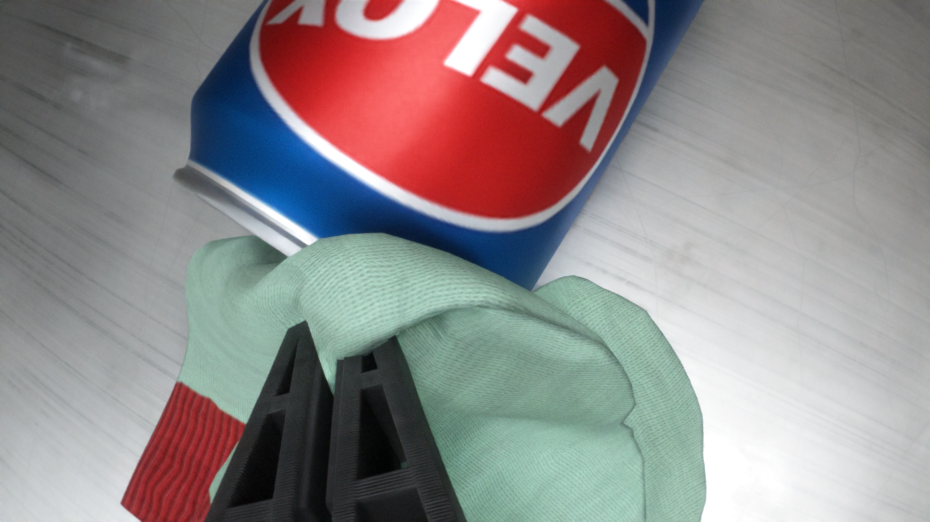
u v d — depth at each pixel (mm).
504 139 97
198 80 167
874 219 144
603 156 114
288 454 71
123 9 175
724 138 151
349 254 79
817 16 154
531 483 135
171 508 145
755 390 141
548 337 83
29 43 178
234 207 96
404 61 92
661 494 136
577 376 90
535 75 97
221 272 112
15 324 160
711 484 138
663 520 135
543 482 134
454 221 96
